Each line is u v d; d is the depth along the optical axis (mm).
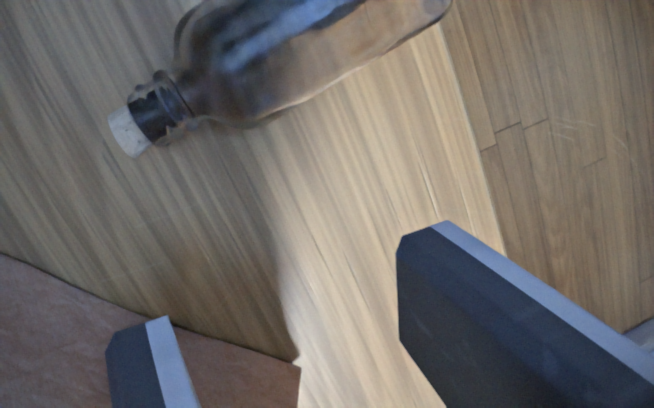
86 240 202
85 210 197
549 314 59
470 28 959
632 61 1034
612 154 1124
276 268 221
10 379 154
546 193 1139
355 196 212
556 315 58
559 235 1195
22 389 155
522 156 1090
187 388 57
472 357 67
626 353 51
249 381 218
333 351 244
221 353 222
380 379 257
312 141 200
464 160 213
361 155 205
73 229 199
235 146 196
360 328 241
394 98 197
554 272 1240
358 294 232
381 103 197
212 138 193
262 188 205
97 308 206
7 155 183
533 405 56
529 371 55
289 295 227
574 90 1044
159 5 170
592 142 1103
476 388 68
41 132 182
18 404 150
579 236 1206
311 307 232
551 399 53
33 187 190
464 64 987
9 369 157
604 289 1296
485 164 1085
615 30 999
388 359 252
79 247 203
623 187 1168
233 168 199
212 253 213
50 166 187
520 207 1144
